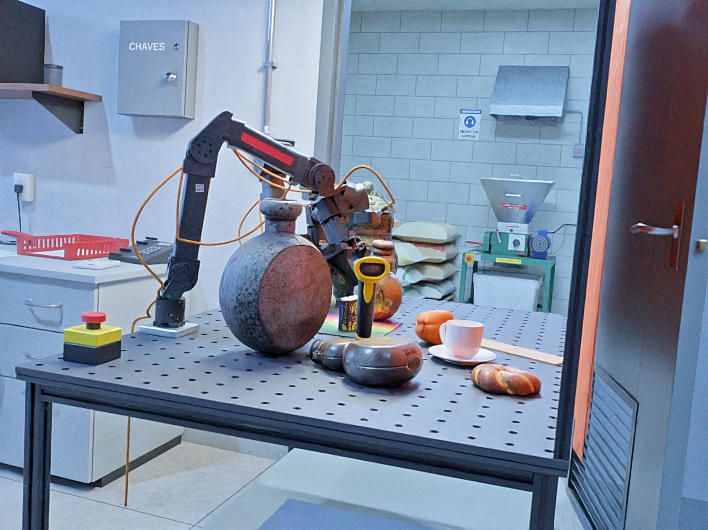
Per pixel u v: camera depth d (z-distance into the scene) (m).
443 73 6.745
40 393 1.154
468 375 1.295
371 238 1.913
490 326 1.809
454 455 0.942
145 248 2.742
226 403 1.039
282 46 2.646
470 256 5.882
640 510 1.537
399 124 6.921
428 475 2.155
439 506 1.945
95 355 1.183
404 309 1.979
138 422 2.591
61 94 2.748
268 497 1.927
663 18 1.643
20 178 3.036
